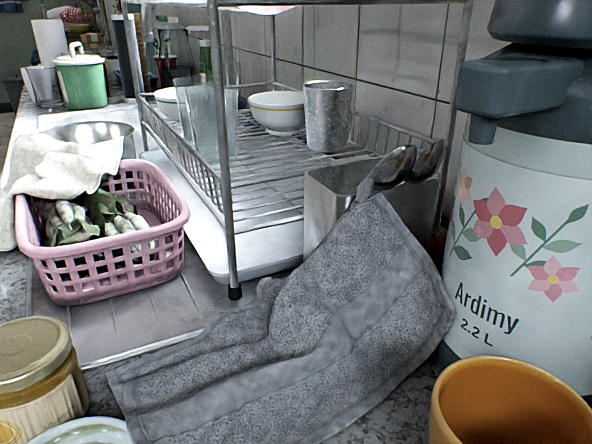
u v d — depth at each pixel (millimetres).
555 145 259
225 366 378
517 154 276
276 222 466
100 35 3524
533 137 266
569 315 294
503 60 237
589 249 273
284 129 734
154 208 652
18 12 4755
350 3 407
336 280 397
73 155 619
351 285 393
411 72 658
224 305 473
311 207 445
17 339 321
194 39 1632
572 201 265
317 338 373
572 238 273
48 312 464
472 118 245
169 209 574
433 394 266
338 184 476
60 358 312
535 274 292
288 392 355
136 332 435
